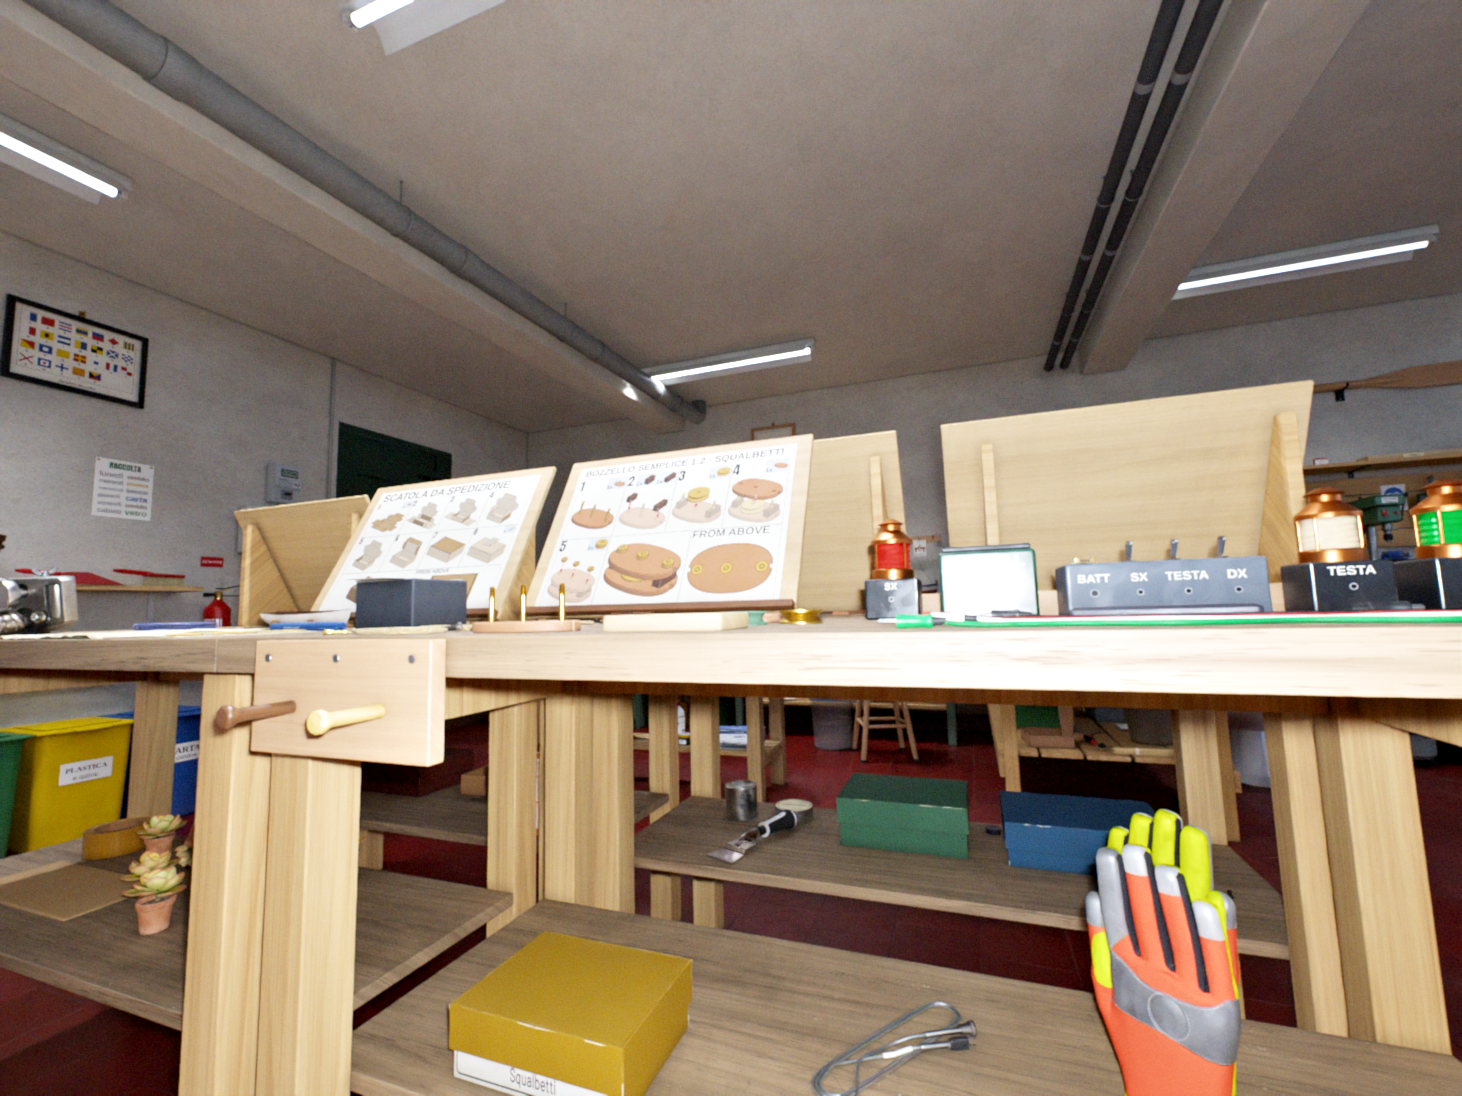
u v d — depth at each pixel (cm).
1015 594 67.6
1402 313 338.9
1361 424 341.1
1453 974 133.4
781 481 99.8
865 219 256.5
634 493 109.8
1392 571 57.2
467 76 183.8
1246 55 163.5
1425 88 196.8
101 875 118.9
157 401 295.2
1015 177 233.4
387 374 407.8
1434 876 179.4
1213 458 89.6
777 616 72.9
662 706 165.9
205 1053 65.5
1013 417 95.7
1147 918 57.2
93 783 236.8
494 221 251.8
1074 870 109.4
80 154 209.8
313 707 56.0
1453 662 30.5
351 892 67.0
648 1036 62.4
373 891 109.1
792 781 293.6
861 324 352.2
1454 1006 123.1
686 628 50.4
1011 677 37.5
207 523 311.7
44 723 242.7
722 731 287.0
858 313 338.9
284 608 164.9
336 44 172.5
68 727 233.8
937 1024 71.0
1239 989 117.7
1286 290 325.1
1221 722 212.6
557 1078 60.0
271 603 161.9
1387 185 243.2
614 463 116.2
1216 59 177.1
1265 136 192.5
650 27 169.8
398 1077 64.9
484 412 489.2
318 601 123.2
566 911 100.0
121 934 96.2
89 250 264.6
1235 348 365.0
